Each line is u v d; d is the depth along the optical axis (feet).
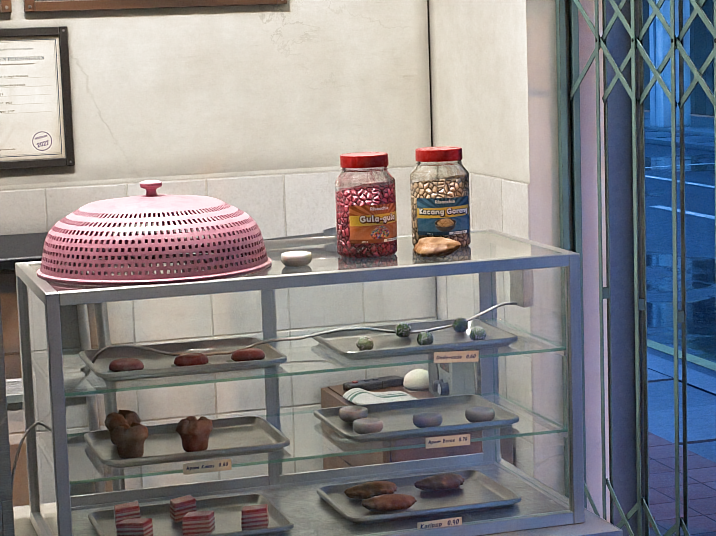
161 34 14.643
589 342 13.751
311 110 15.087
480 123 14.338
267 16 14.883
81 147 14.561
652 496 21.988
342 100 15.156
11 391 14.155
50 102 14.426
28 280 10.573
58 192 14.531
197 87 14.781
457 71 14.752
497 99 13.952
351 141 15.222
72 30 14.430
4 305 14.510
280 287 10.227
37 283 10.256
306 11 14.975
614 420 14.144
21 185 14.456
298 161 15.106
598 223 12.993
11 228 14.454
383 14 15.173
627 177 13.930
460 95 14.725
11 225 14.452
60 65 14.417
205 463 10.249
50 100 14.425
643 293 12.506
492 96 14.048
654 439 24.886
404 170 15.370
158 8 14.611
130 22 14.558
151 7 14.541
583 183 13.581
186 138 14.804
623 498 14.248
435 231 11.131
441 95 15.160
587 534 10.721
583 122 13.522
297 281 10.253
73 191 14.565
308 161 15.132
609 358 13.120
